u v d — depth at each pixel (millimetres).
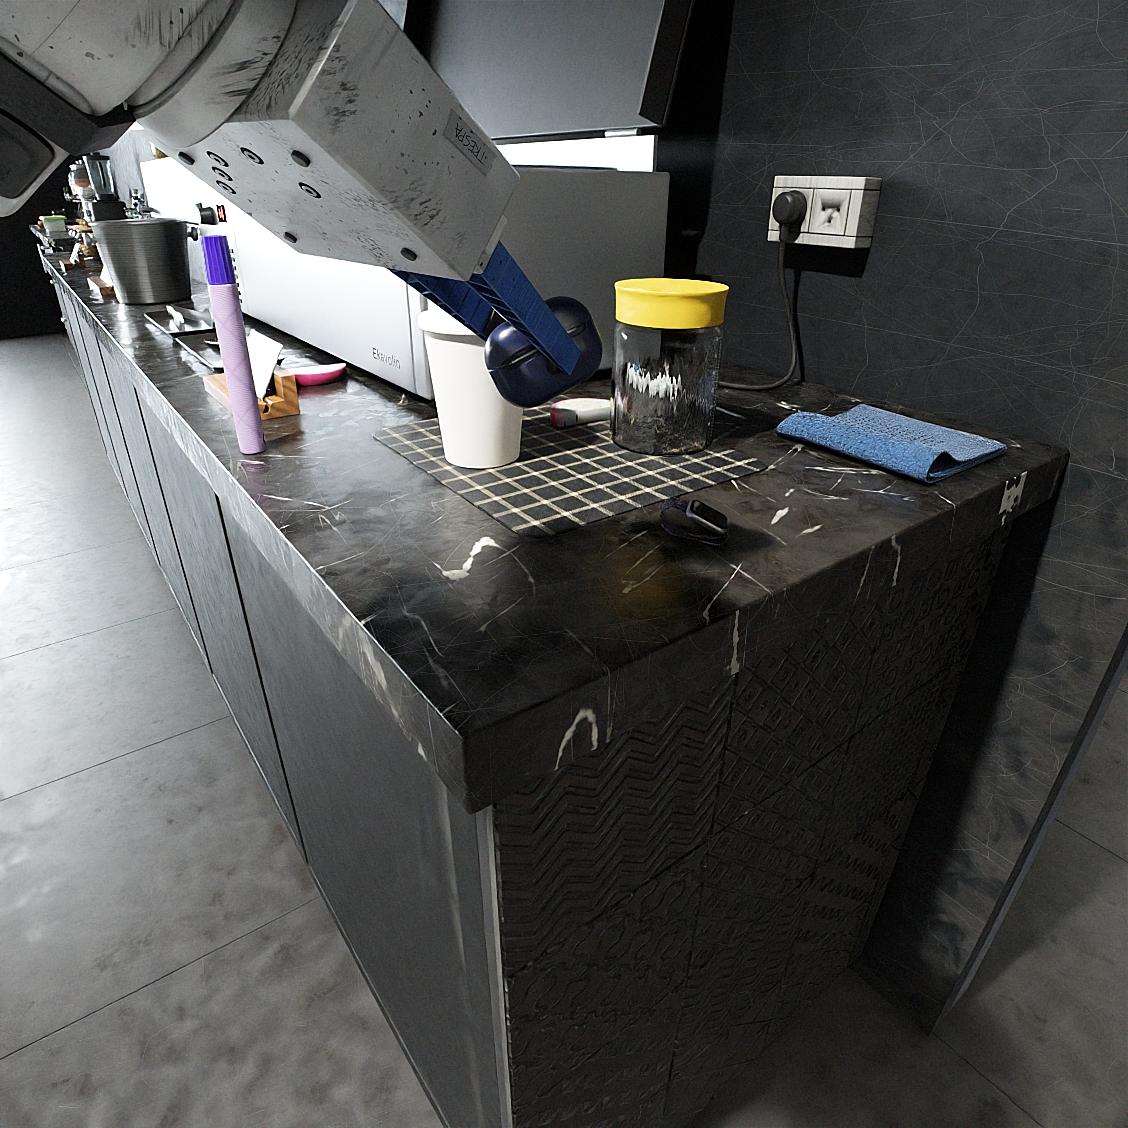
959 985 1003
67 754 1532
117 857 1297
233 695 1407
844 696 632
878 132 737
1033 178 636
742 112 859
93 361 2168
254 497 547
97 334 1348
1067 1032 1028
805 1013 1065
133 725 1621
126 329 1188
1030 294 667
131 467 1968
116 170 4794
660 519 492
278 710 961
